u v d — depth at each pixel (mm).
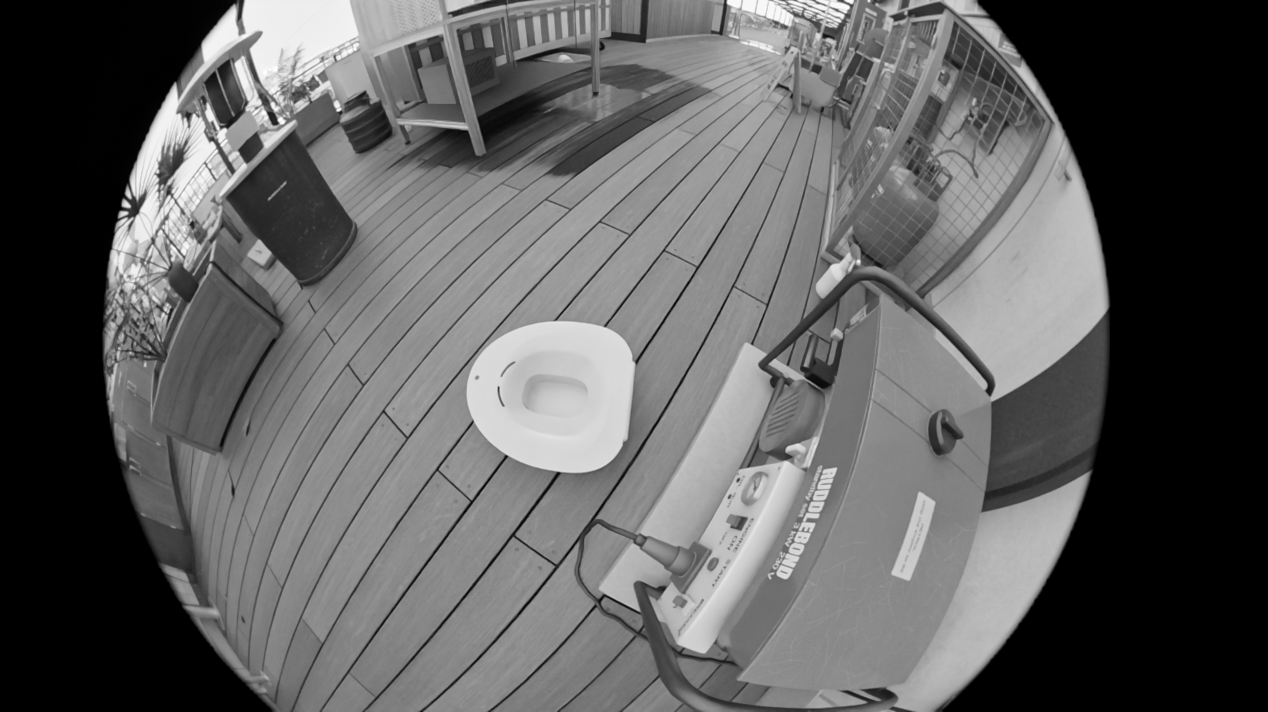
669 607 354
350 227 1114
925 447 242
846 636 150
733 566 303
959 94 434
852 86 2318
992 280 415
